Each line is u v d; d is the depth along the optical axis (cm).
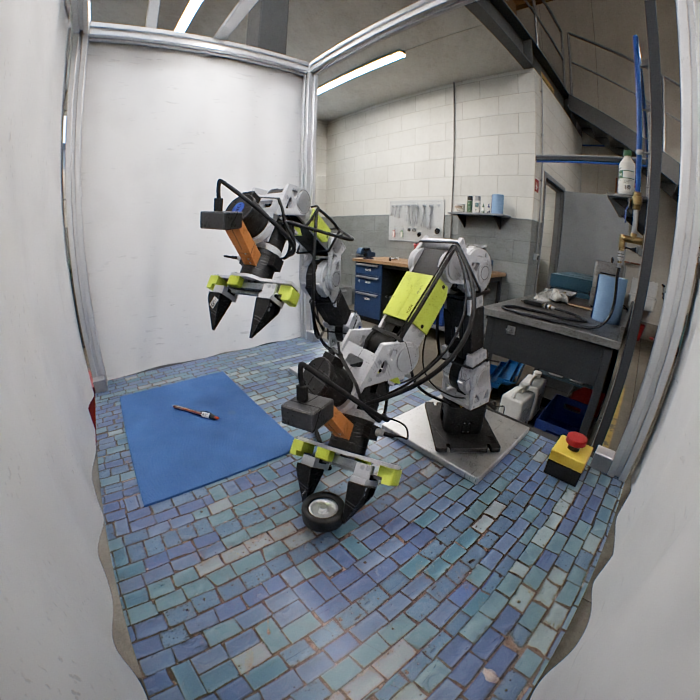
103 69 56.8
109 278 77.7
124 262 79.8
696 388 24.8
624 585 21.4
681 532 12.9
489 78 294.3
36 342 29.4
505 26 219.6
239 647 25.4
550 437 63.4
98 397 73.7
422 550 39.0
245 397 78.5
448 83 332.1
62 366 43.9
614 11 289.6
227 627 27.4
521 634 25.8
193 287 94.8
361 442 43.8
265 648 25.7
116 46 56.2
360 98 405.4
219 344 106.7
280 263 52.2
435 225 408.5
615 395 105.3
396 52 265.3
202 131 81.4
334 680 22.8
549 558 35.2
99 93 58.9
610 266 153.3
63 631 12.7
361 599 32.2
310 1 186.1
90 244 71.4
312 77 92.6
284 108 94.4
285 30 104.0
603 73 350.5
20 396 23.7
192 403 74.1
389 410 75.4
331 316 79.2
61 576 19.1
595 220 354.7
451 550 38.7
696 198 30.4
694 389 25.3
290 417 33.8
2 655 6.9
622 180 104.0
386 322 48.8
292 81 92.5
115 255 77.3
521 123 287.7
